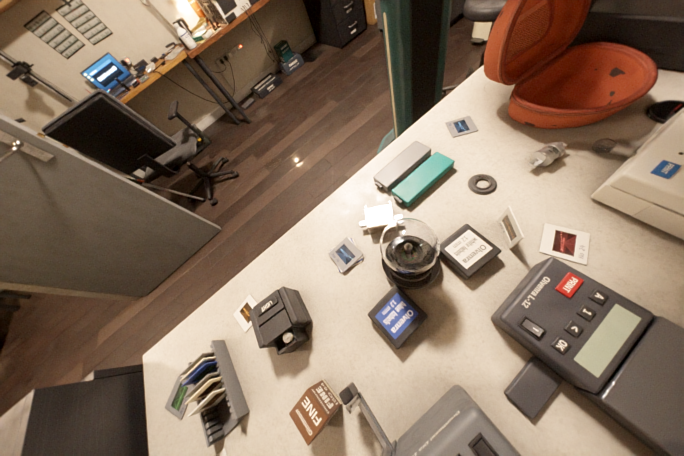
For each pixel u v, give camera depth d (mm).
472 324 291
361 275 373
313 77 2350
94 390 368
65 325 1768
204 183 1885
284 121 2121
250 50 2438
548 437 225
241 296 433
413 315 298
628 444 206
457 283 320
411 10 641
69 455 300
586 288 238
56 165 920
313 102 2109
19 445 277
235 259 1490
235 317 413
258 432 313
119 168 1364
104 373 397
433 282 331
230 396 323
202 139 1648
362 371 307
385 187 423
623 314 219
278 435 304
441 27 708
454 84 1587
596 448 211
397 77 808
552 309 239
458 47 1774
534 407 232
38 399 313
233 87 2554
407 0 619
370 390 294
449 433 182
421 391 276
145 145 1315
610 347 211
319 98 2107
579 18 368
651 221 268
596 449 211
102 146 1226
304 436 246
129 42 1887
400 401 278
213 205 1862
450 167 402
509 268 307
